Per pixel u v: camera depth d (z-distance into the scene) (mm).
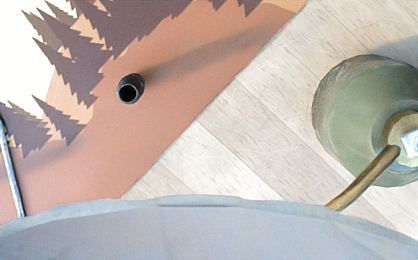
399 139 412
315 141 529
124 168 527
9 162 519
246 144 528
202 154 528
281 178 533
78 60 512
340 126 451
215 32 512
